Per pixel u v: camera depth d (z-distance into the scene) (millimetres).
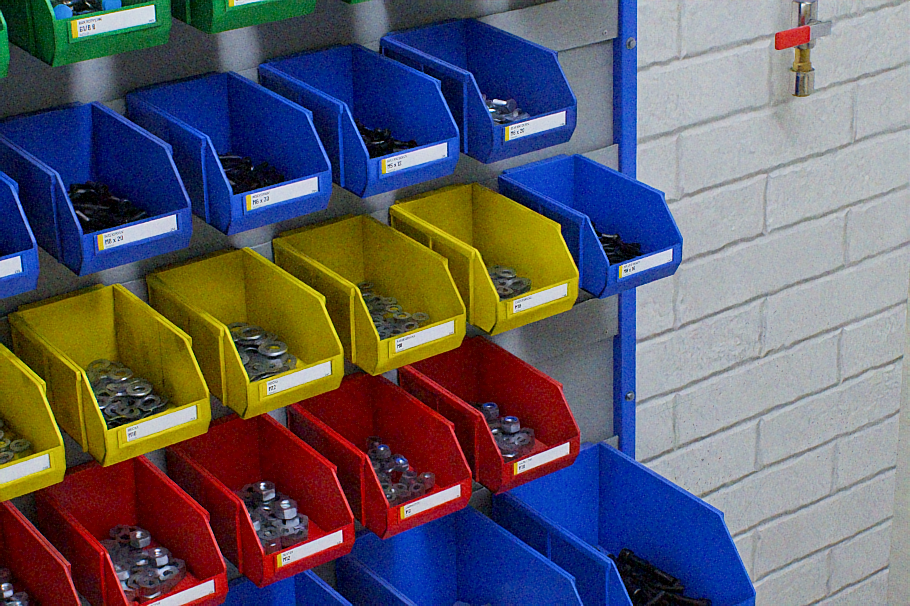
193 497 1620
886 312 2213
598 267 1676
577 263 1701
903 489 2321
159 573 1545
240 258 1616
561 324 1879
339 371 1521
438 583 1884
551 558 1834
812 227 2085
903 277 2212
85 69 1488
